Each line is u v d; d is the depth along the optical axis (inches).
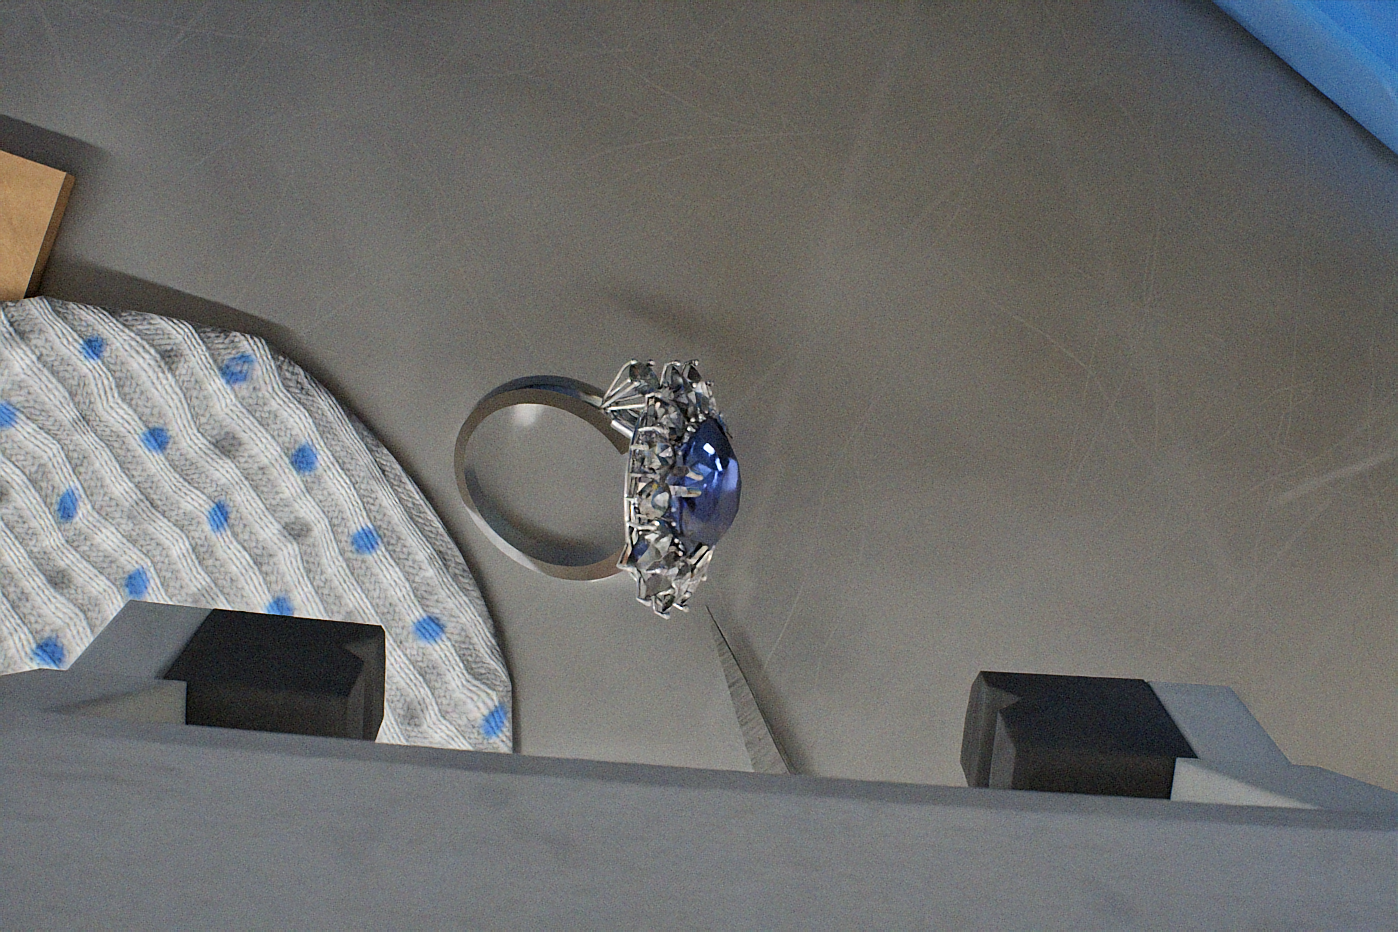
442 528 8.65
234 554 8.51
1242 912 2.76
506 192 8.69
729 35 8.70
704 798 3.00
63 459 8.42
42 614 8.45
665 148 8.70
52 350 8.39
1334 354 8.76
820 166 8.71
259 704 4.50
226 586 8.51
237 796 2.86
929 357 8.74
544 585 8.73
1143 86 8.73
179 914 2.50
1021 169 8.73
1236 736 4.71
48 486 8.41
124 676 4.46
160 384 8.47
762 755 8.63
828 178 8.72
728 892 2.71
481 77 8.68
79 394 8.42
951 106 8.72
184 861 2.64
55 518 8.43
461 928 2.54
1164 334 8.75
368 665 4.93
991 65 8.72
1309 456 8.77
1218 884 2.84
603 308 8.71
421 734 8.55
